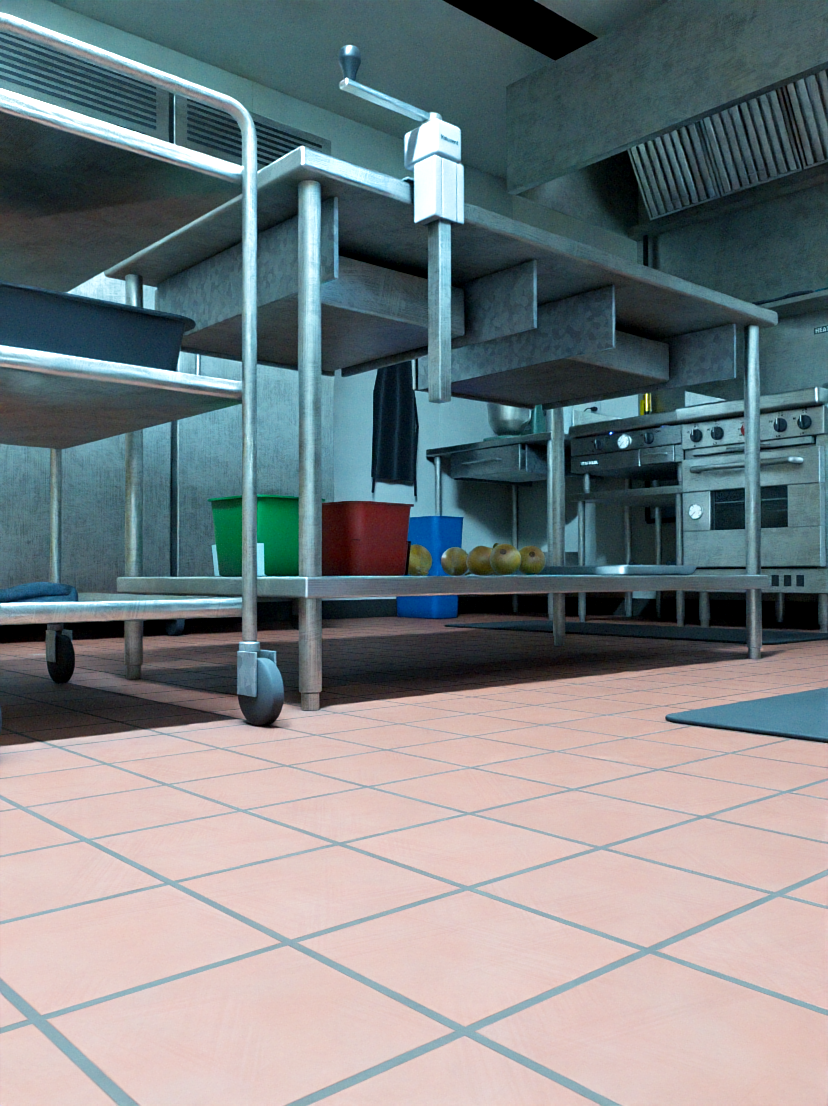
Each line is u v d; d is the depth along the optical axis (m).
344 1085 0.422
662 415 4.134
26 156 1.375
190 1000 0.507
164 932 0.604
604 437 4.391
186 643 3.165
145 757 1.184
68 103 3.210
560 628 3.011
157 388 1.381
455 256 1.980
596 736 1.327
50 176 1.444
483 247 1.926
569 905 0.651
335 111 4.952
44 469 3.115
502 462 4.881
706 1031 0.471
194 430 3.473
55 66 3.182
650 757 1.174
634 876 0.713
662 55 3.860
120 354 1.483
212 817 0.889
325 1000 0.507
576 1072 0.433
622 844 0.797
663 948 0.576
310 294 1.591
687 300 2.304
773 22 3.506
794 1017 0.486
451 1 3.891
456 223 1.693
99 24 4.144
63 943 0.586
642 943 0.583
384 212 1.739
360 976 0.537
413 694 1.798
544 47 4.229
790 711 1.501
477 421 5.623
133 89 3.363
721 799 0.955
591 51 4.129
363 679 2.059
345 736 1.333
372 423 5.103
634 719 1.482
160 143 1.386
